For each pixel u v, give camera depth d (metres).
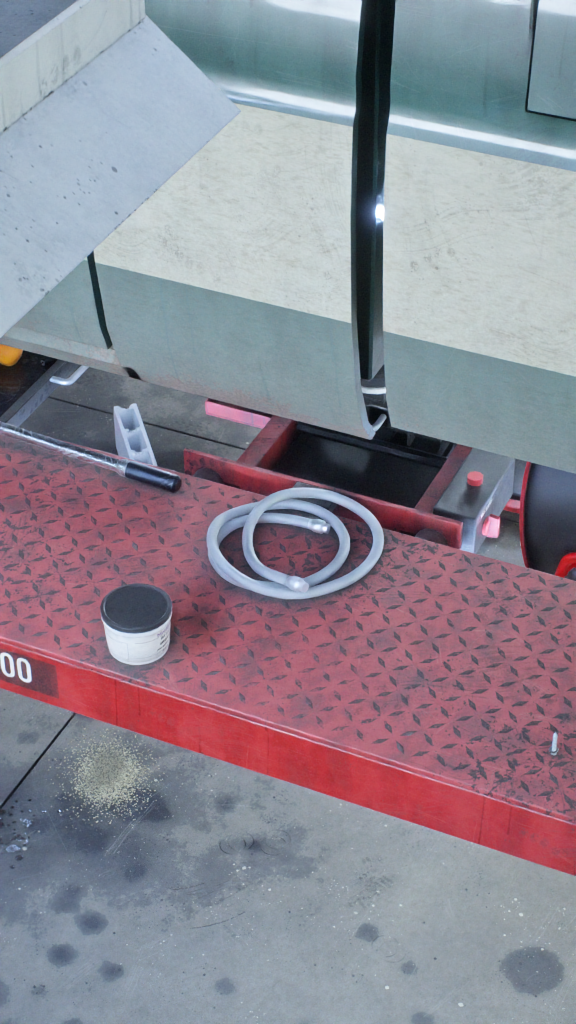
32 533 3.256
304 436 3.630
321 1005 4.663
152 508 3.308
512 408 2.555
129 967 4.758
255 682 2.963
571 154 2.296
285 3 2.357
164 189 2.569
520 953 4.783
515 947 4.798
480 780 2.797
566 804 2.758
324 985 4.710
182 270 2.642
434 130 2.354
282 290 2.588
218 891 4.947
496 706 2.918
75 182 1.433
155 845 5.073
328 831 5.107
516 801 2.767
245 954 4.787
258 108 2.437
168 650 3.022
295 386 2.711
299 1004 4.666
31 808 5.180
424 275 2.473
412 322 2.527
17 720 5.446
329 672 2.980
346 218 2.471
